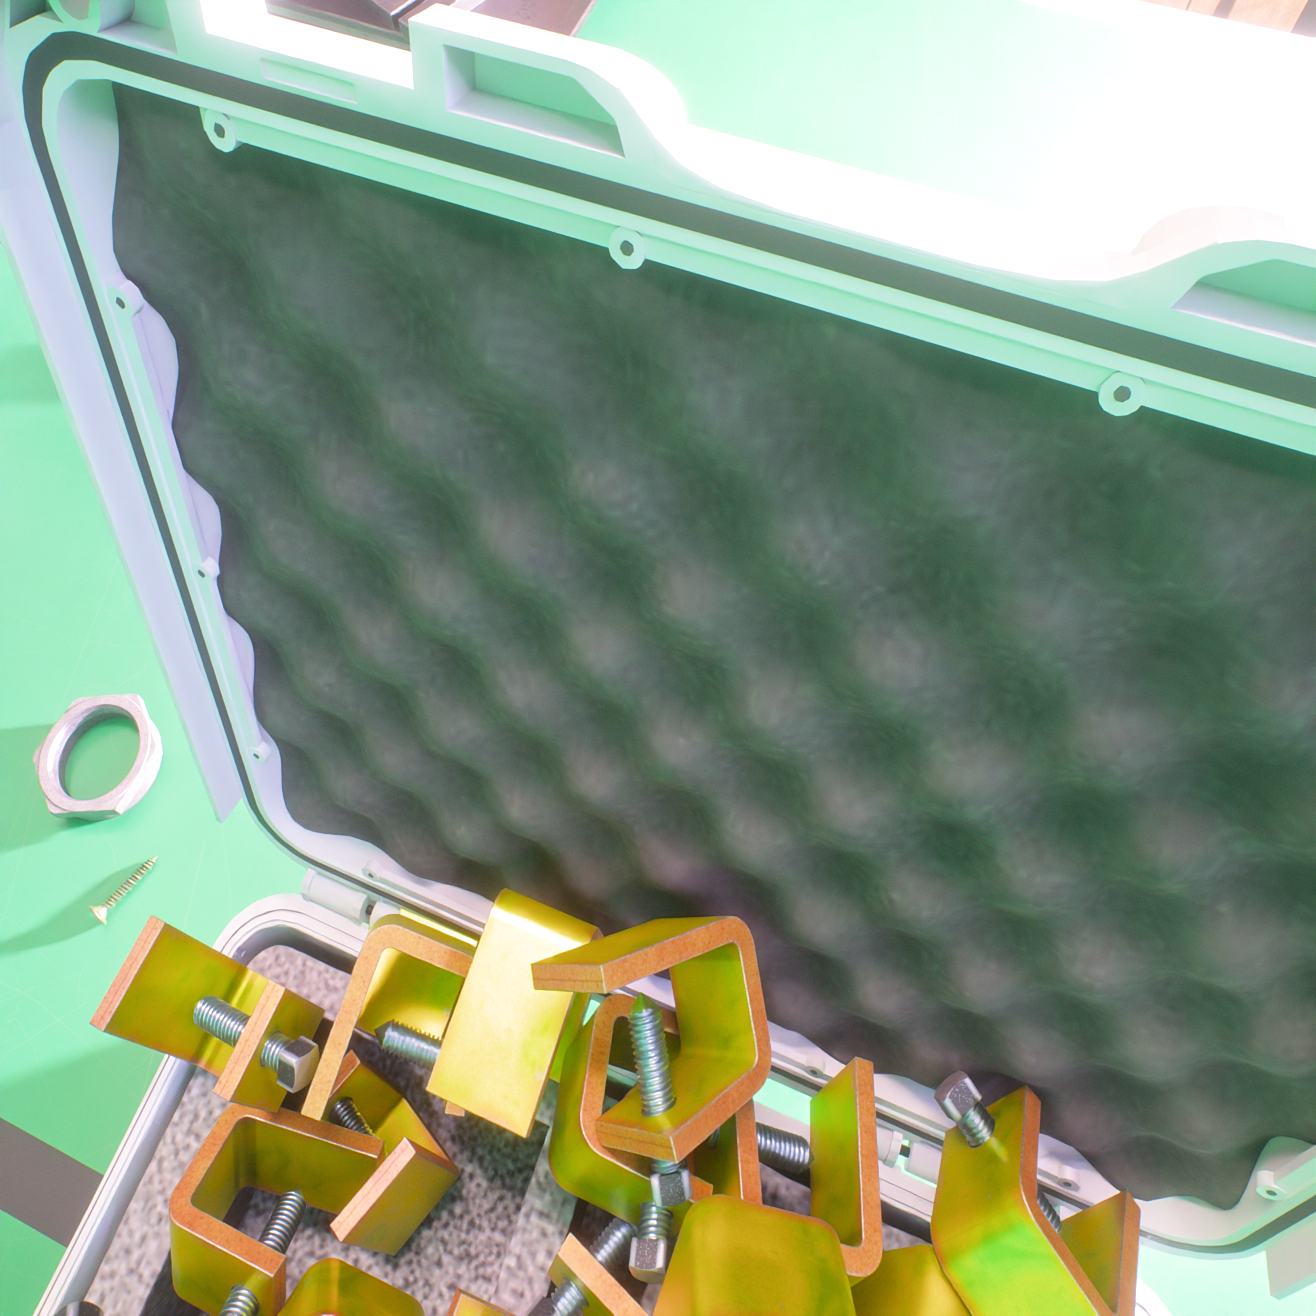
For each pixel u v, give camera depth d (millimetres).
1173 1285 355
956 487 171
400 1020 326
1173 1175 288
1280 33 655
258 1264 280
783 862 261
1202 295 139
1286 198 586
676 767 247
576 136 155
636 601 224
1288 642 170
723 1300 217
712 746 243
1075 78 637
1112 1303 249
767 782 251
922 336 152
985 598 186
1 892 425
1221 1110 259
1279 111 618
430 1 627
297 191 193
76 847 433
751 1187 256
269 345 216
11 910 421
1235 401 140
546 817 288
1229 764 196
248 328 215
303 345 212
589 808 274
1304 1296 353
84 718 448
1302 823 189
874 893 255
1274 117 616
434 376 205
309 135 169
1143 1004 247
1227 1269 356
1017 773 212
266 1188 330
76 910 421
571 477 203
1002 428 165
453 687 272
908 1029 291
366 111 162
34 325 209
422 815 325
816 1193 291
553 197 159
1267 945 214
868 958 278
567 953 260
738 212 150
